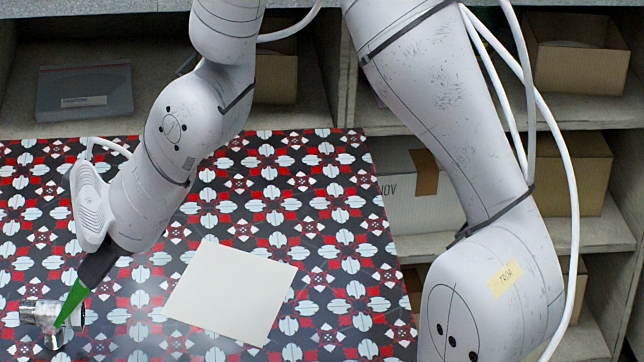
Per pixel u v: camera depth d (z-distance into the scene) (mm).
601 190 1953
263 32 1878
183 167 932
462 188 773
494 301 690
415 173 1867
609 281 2067
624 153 1977
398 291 1283
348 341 1211
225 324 1231
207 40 878
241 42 880
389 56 731
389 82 742
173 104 906
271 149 1535
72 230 1374
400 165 1880
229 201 1431
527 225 732
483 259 707
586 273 2063
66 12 1508
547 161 1917
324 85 1856
